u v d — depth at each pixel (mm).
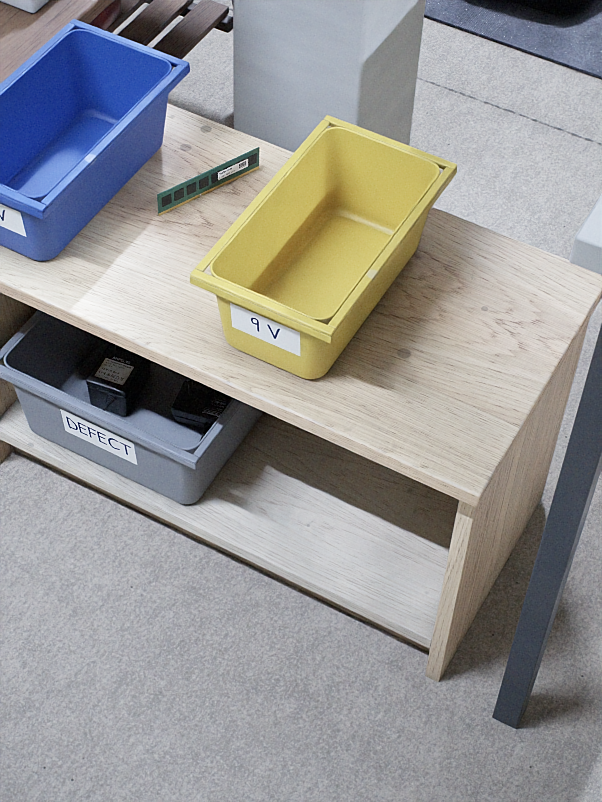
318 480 1748
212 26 2188
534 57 2418
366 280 1366
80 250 1528
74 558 1759
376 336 1463
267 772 1590
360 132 1502
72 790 1570
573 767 1606
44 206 1416
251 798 1571
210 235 1548
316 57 1964
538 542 1796
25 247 1500
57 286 1493
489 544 1588
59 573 1745
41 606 1715
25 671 1659
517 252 1547
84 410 1638
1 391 1772
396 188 1519
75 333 1807
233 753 1603
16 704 1633
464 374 1435
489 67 2397
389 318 1480
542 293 1509
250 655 1682
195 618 1711
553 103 2342
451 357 1449
